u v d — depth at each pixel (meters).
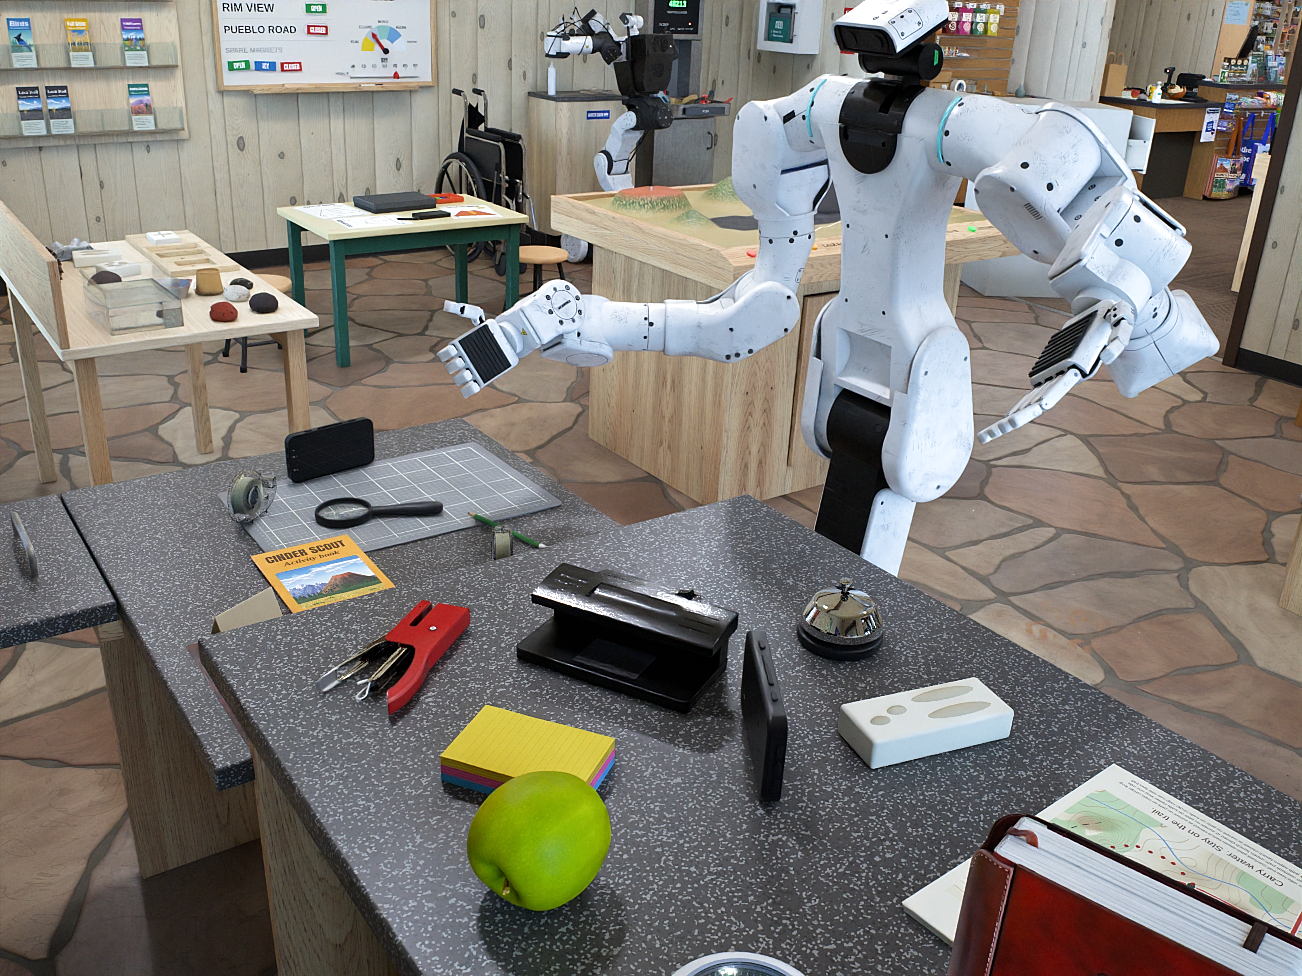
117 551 1.616
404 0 6.173
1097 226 1.121
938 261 1.606
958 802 0.946
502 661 1.111
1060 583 3.310
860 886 0.852
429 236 4.809
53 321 2.553
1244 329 5.299
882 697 1.029
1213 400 4.909
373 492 1.830
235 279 3.075
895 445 1.636
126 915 1.995
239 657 1.095
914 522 3.640
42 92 5.340
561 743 0.955
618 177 6.609
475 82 6.600
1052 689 1.107
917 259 1.579
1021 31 8.985
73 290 3.012
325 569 1.585
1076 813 0.929
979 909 0.590
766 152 1.678
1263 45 10.091
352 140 6.307
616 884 0.844
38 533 1.654
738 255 3.190
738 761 0.984
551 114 6.662
